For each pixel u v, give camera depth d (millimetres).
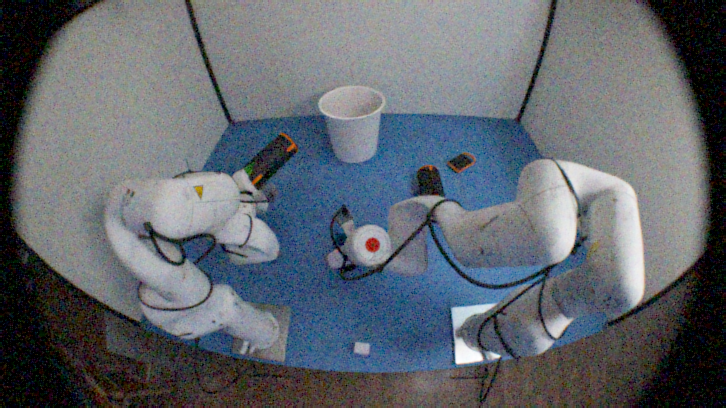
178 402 1070
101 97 522
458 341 654
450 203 389
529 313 325
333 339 695
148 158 809
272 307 744
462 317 699
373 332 705
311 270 842
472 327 630
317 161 1178
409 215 454
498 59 1091
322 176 1116
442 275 809
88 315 1333
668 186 377
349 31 1046
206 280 417
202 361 1190
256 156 808
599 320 614
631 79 478
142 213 253
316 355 664
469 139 1247
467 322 678
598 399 860
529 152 1180
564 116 935
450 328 696
